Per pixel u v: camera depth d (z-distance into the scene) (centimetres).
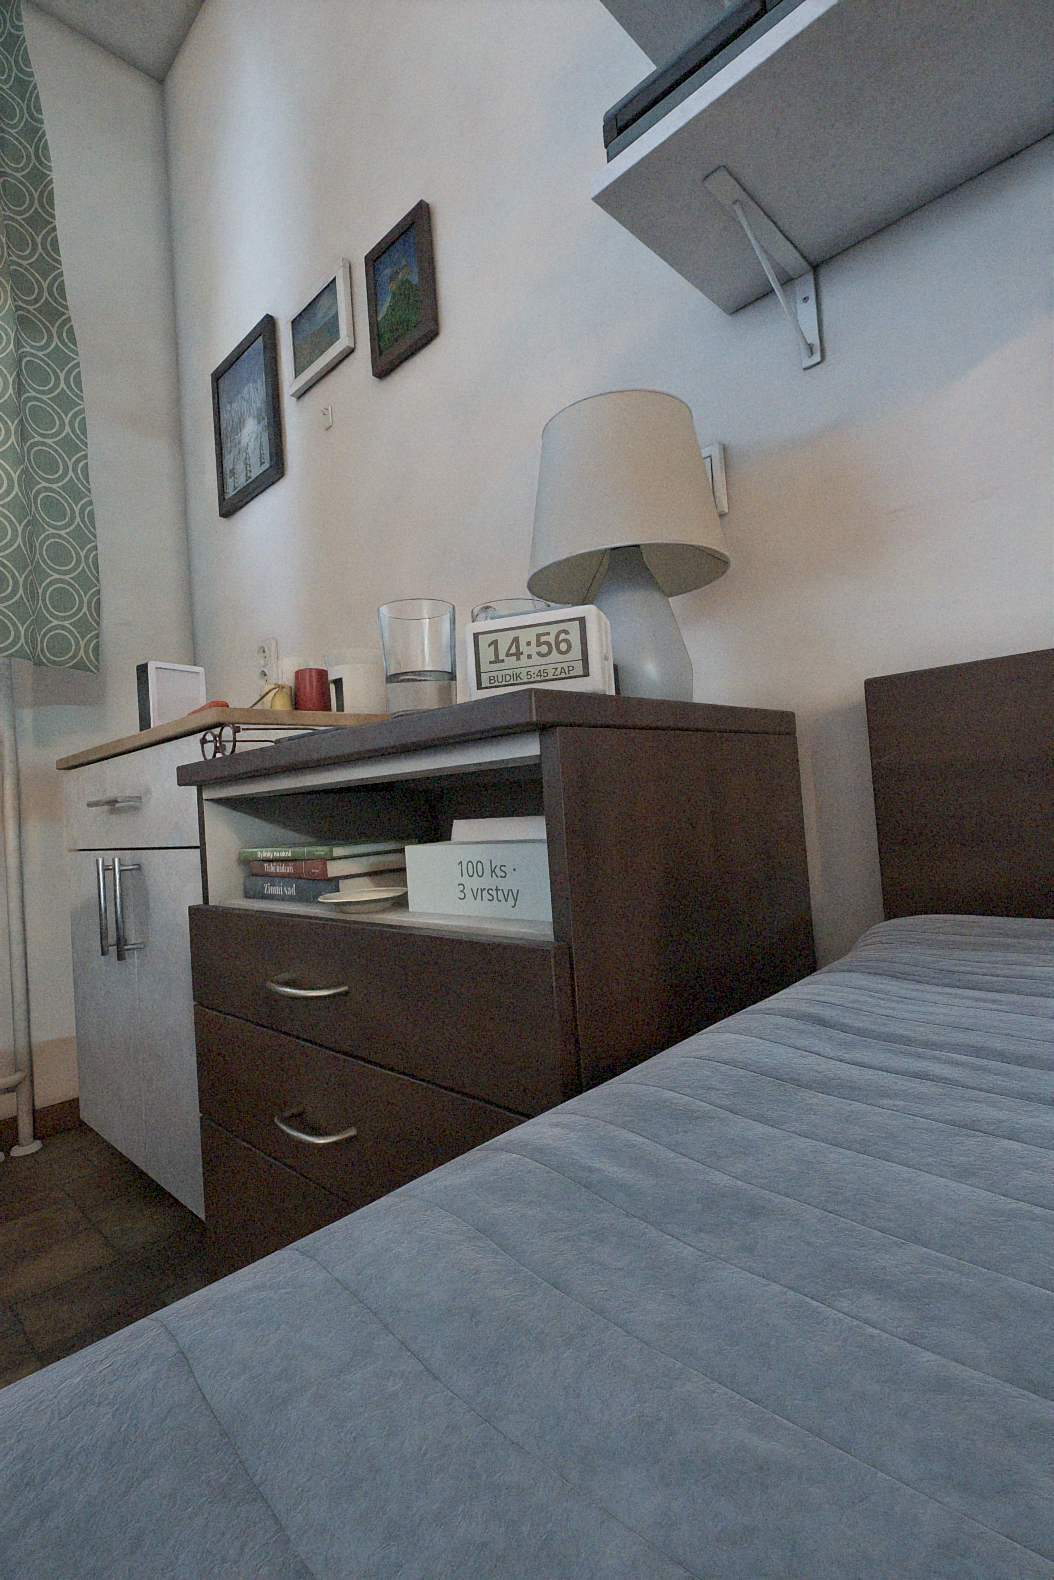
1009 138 63.4
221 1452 14.4
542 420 105.0
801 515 79.3
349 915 71.9
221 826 93.8
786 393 80.2
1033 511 64.9
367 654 118.2
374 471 133.7
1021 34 54.5
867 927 75.6
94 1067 141.4
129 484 183.2
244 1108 81.9
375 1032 63.7
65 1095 163.9
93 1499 13.4
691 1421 14.6
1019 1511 12.3
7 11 146.3
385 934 62.3
